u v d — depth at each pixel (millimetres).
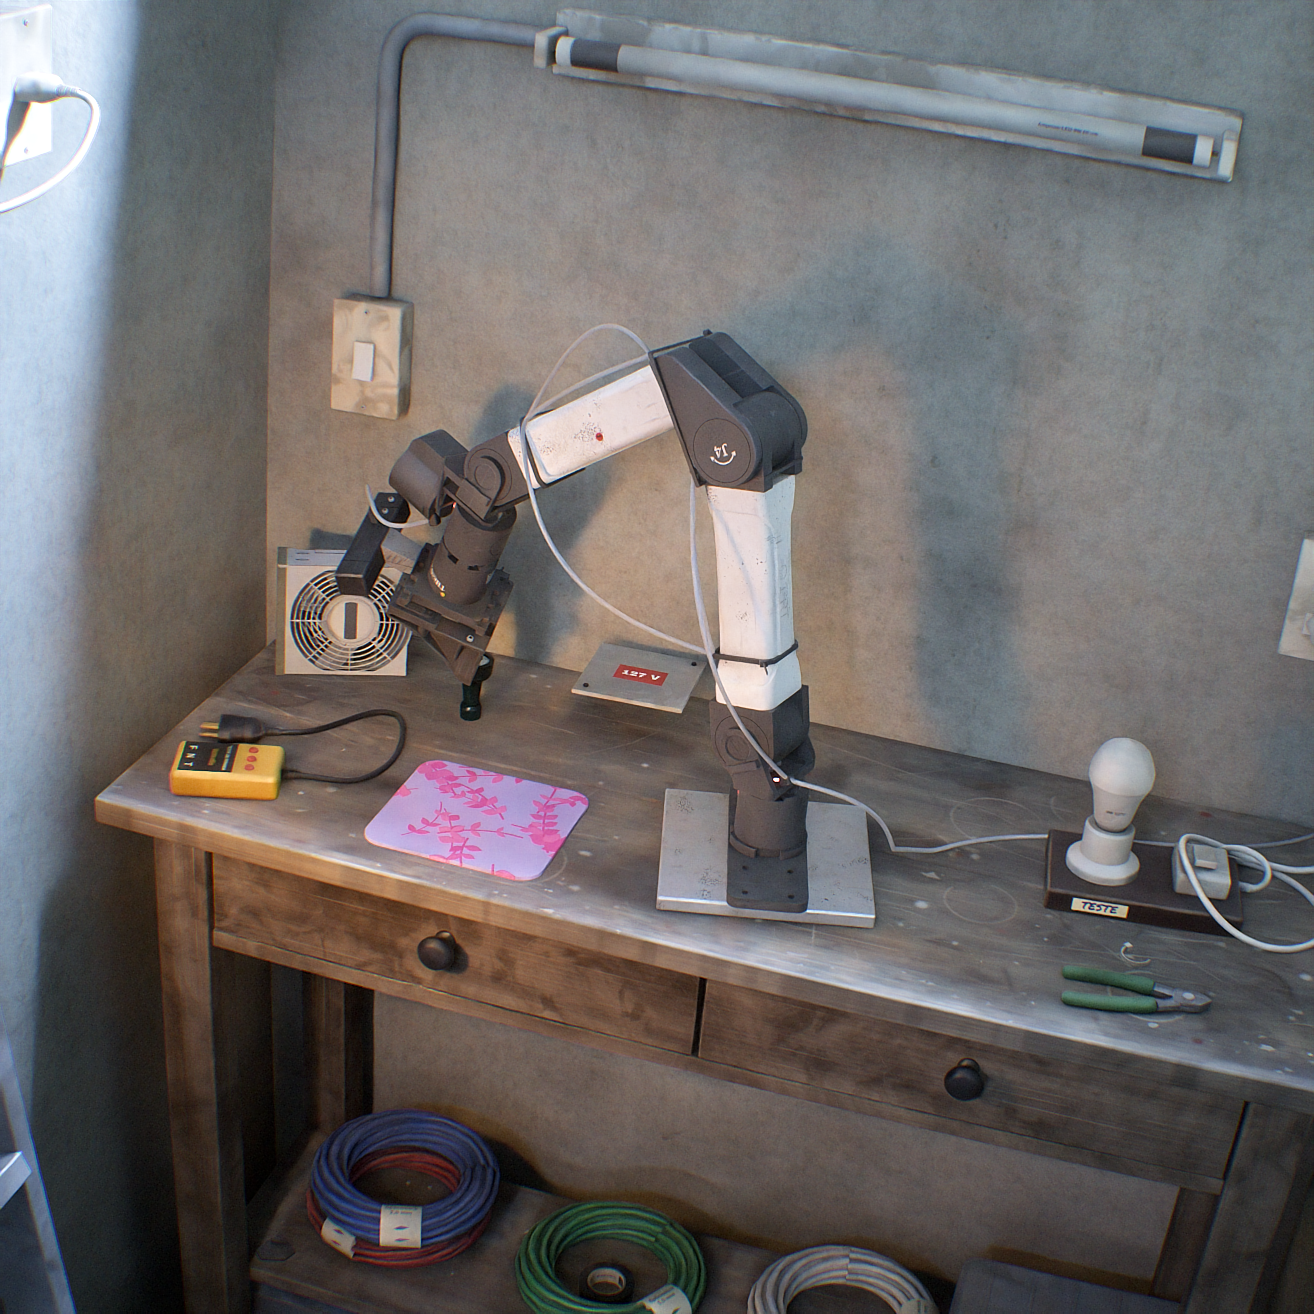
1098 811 1764
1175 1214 2082
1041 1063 1666
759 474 1617
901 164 1798
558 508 2029
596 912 1690
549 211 1904
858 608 1986
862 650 2004
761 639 1682
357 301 1955
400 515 1893
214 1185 1982
